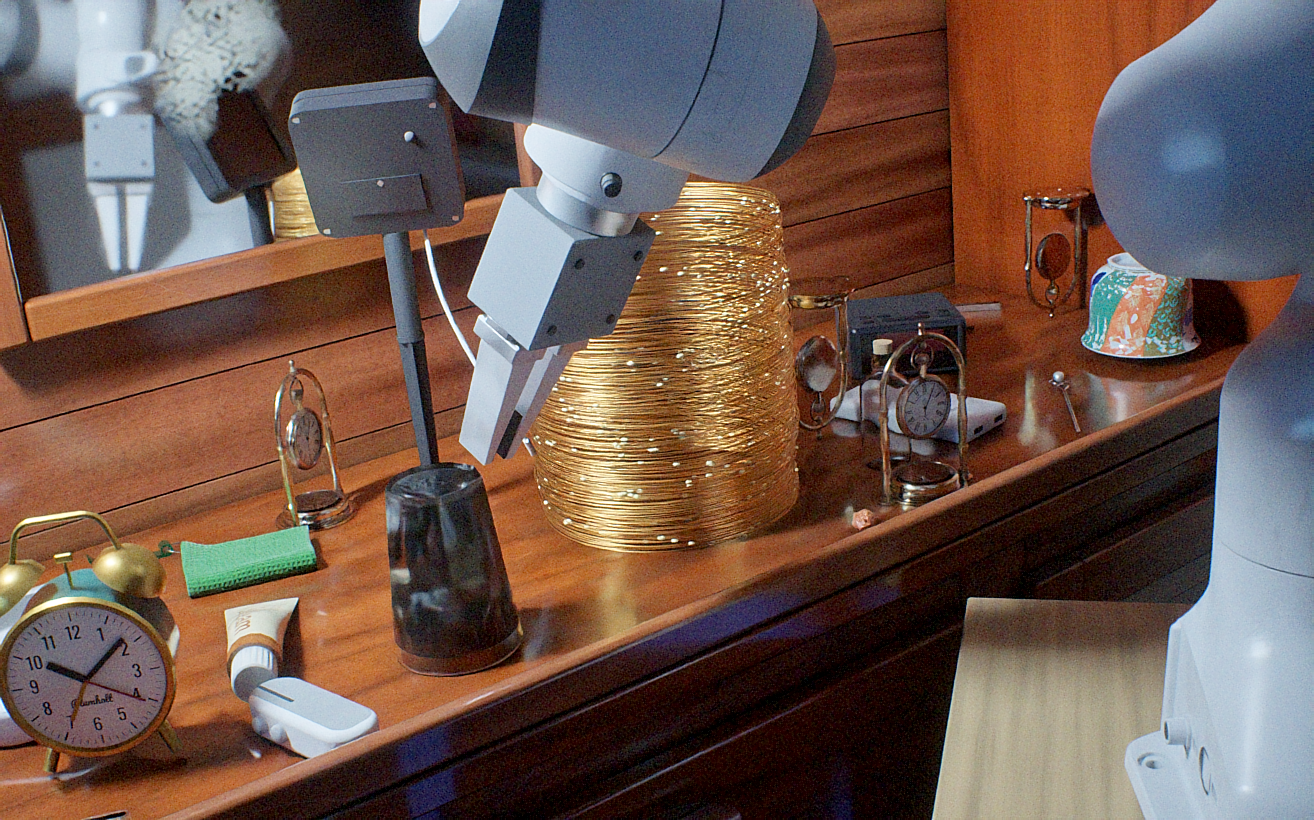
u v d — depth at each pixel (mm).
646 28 575
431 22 581
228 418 1172
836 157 1499
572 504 1028
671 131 604
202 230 1112
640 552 1018
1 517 1079
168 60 1066
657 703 856
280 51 1116
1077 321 1452
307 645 927
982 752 779
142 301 1087
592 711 827
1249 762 626
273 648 863
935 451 1150
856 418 1228
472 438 832
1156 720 789
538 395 826
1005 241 1564
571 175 712
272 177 1136
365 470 1230
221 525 1140
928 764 1029
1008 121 1513
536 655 888
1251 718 637
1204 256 570
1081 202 1419
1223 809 641
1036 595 1061
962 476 1087
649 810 875
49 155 1030
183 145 1088
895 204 1566
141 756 810
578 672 815
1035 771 756
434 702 844
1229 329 1355
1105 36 1380
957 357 1054
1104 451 1066
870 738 984
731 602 874
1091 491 1068
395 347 1249
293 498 1093
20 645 757
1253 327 1331
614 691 838
